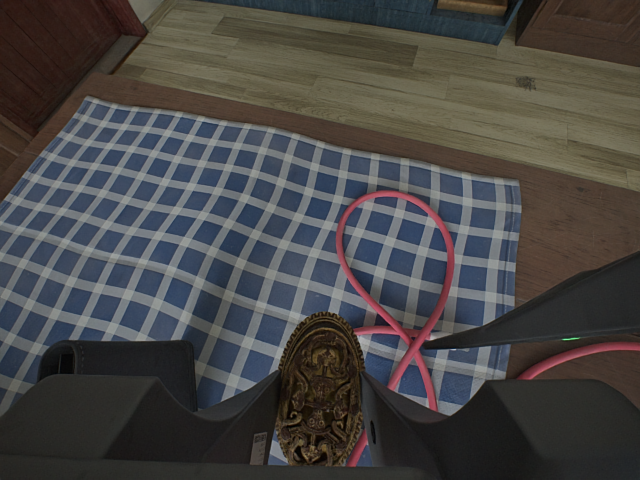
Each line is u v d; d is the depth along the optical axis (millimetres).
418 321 251
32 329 269
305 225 294
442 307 240
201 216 306
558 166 1157
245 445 81
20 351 261
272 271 277
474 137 1239
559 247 270
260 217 301
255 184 318
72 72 1493
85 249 299
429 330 229
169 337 258
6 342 265
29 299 281
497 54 1436
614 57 1348
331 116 1335
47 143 365
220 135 349
